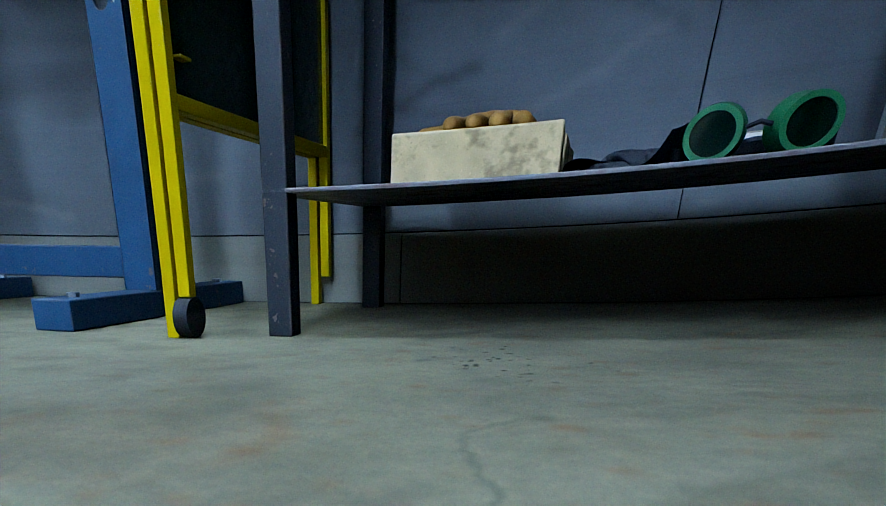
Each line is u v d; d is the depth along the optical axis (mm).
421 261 1585
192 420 583
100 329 1208
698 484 410
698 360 798
